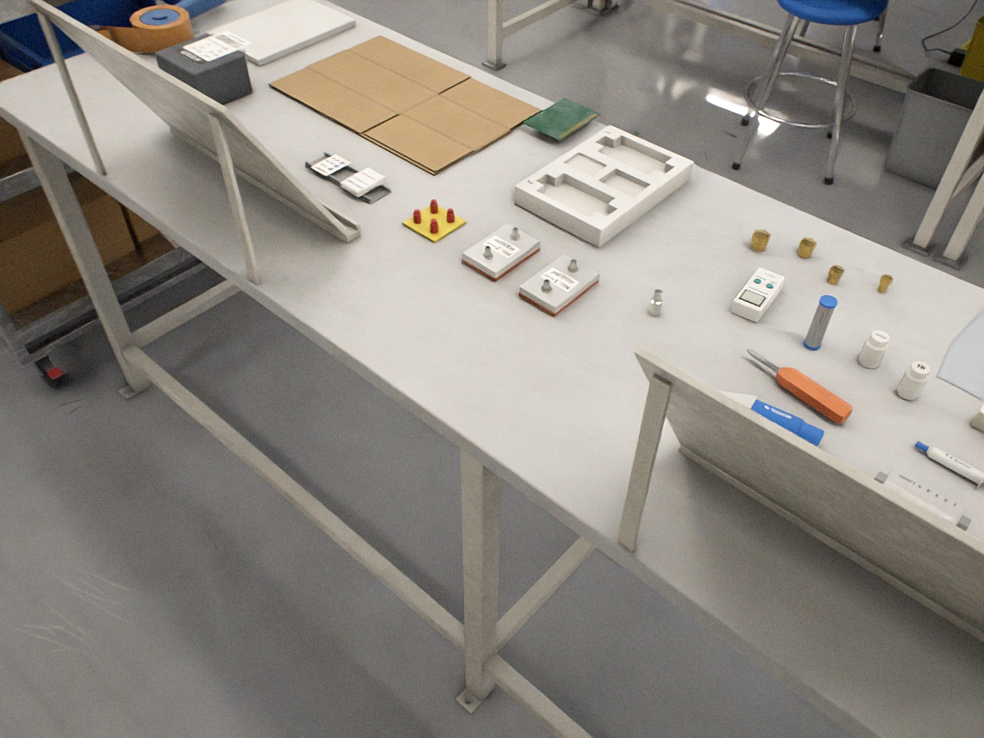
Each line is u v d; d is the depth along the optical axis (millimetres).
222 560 1823
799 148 2999
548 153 1478
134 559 1823
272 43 1720
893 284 1243
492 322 1176
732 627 865
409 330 1163
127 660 1669
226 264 1256
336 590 1776
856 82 3334
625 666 1671
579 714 1604
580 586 1790
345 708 1607
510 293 1219
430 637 1707
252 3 1881
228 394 2155
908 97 2716
